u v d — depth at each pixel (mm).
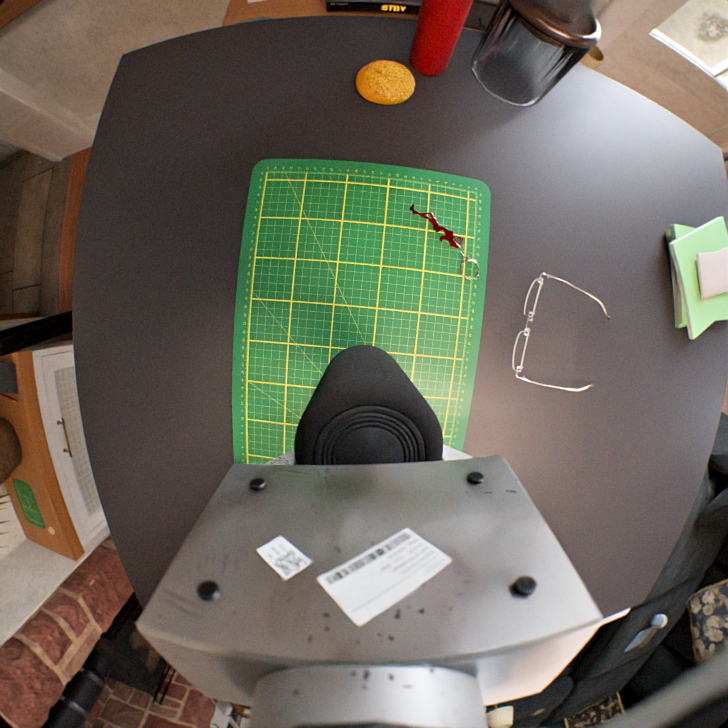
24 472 618
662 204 363
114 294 366
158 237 357
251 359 383
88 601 579
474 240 369
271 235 361
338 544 83
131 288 366
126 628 829
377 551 80
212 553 76
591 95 334
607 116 340
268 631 54
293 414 394
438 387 394
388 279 373
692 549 929
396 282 374
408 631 55
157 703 858
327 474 118
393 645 51
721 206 361
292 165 348
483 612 57
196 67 316
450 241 363
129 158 335
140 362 381
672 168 352
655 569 489
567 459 421
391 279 374
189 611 56
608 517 445
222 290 372
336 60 326
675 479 445
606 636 1093
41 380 681
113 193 342
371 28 316
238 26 305
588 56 392
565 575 62
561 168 356
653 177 356
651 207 364
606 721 1011
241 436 397
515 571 67
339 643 52
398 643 52
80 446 851
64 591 550
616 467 429
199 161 344
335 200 357
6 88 396
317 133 345
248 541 83
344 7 430
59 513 659
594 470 427
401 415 143
